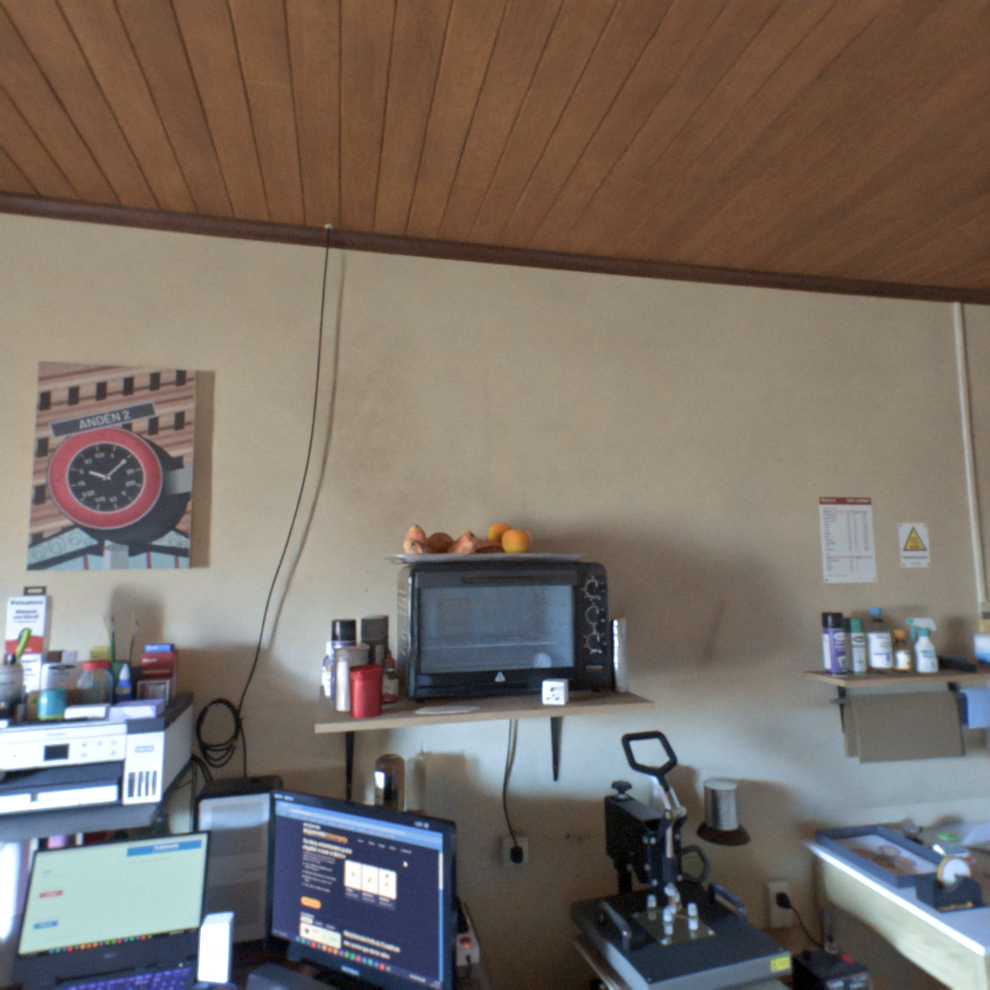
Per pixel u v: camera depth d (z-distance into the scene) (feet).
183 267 6.414
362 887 4.922
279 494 6.396
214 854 5.550
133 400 6.090
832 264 7.688
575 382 7.216
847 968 5.702
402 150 5.471
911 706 7.373
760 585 7.470
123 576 6.022
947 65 4.686
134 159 5.588
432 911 4.633
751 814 7.160
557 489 7.041
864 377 8.071
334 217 6.494
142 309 6.291
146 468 6.056
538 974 6.491
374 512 6.583
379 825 4.899
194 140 5.341
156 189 6.019
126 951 4.945
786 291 7.945
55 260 6.168
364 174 5.796
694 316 7.633
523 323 7.147
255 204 6.260
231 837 5.591
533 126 5.196
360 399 6.665
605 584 5.800
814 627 7.566
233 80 4.699
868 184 6.091
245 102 4.914
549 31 4.296
